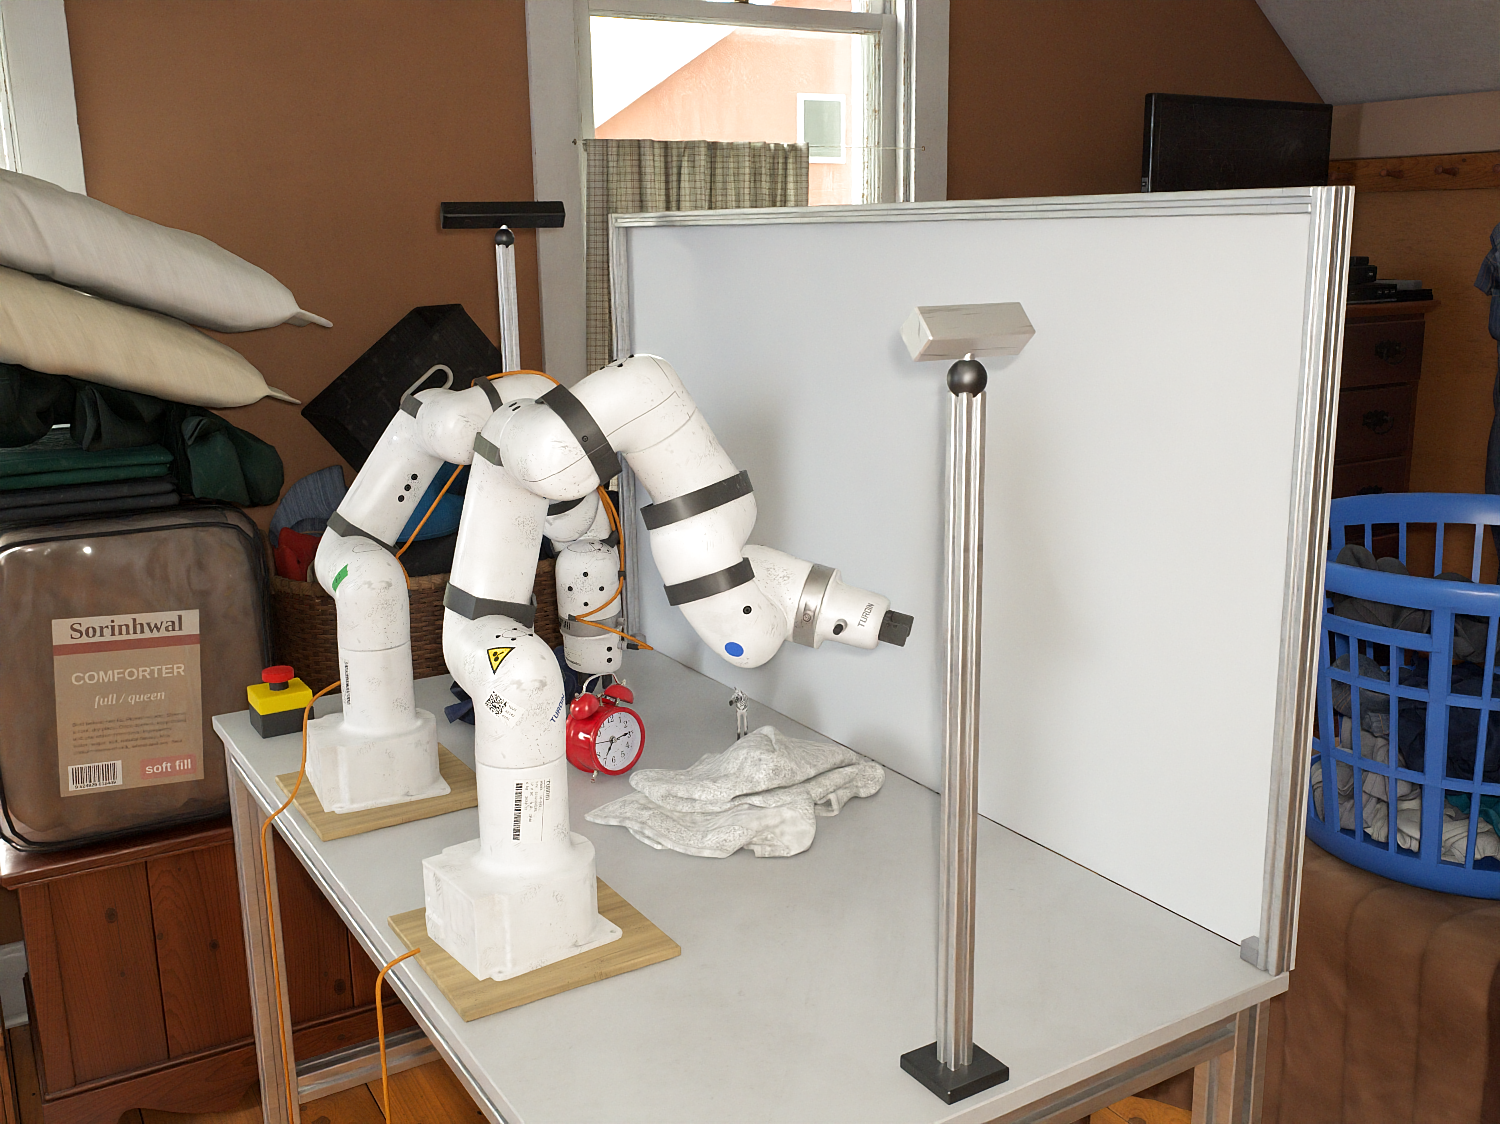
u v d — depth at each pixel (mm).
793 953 1275
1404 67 3617
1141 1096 1825
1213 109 3435
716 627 1270
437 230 2738
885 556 1658
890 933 1308
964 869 1047
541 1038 1146
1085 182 3533
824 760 1606
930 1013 1174
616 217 2080
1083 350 1345
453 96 2706
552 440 1182
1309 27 3681
